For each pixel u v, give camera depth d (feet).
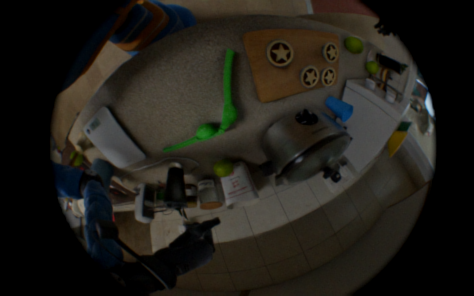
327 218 1.161
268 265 0.920
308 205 1.374
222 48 0.627
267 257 1.008
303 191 1.531
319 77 0.898
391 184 0.968
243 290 0.661
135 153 0.924
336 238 0.915
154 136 0.946
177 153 1.179
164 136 0.986
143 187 1.278
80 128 0.456
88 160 0.728
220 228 1.393
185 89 0.767
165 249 0.329
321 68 0.826
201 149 1.240
